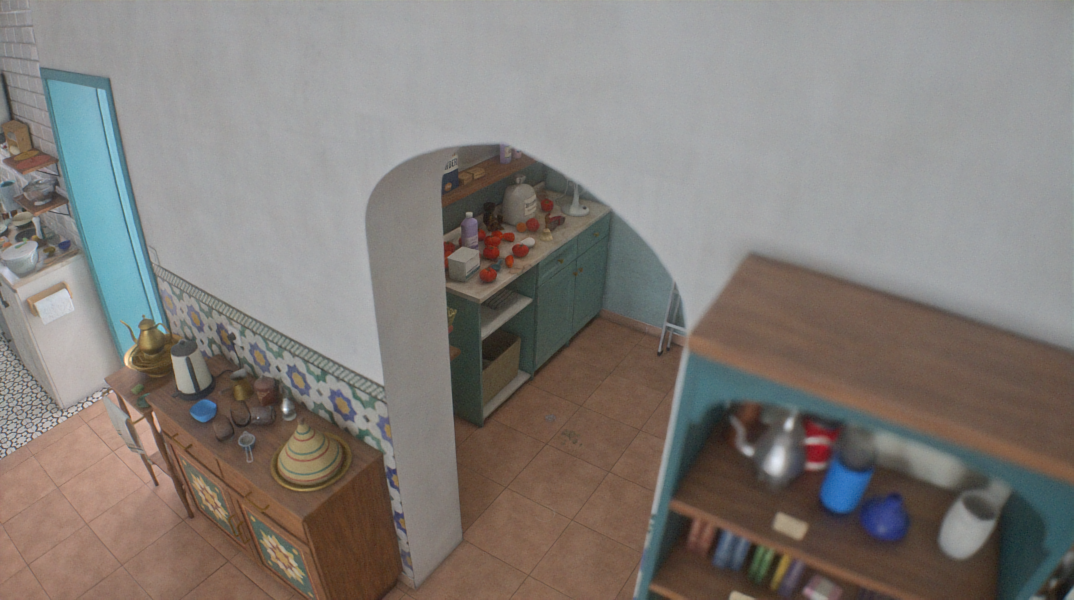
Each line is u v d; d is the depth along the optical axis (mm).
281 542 2350
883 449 1270
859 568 1055
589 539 3088
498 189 4156
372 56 1584
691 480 1252
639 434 3762
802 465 1205
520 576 2885
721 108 1180
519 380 4084
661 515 1234
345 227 1930
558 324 4227
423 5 1435
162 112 2280
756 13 1068
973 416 834
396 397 2260
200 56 1994
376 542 2513
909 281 1117
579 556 2997
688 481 1250
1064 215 912
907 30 944
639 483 3424
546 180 4599
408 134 1631
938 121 977
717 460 1302
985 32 874
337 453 2294
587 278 4413
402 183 1920
